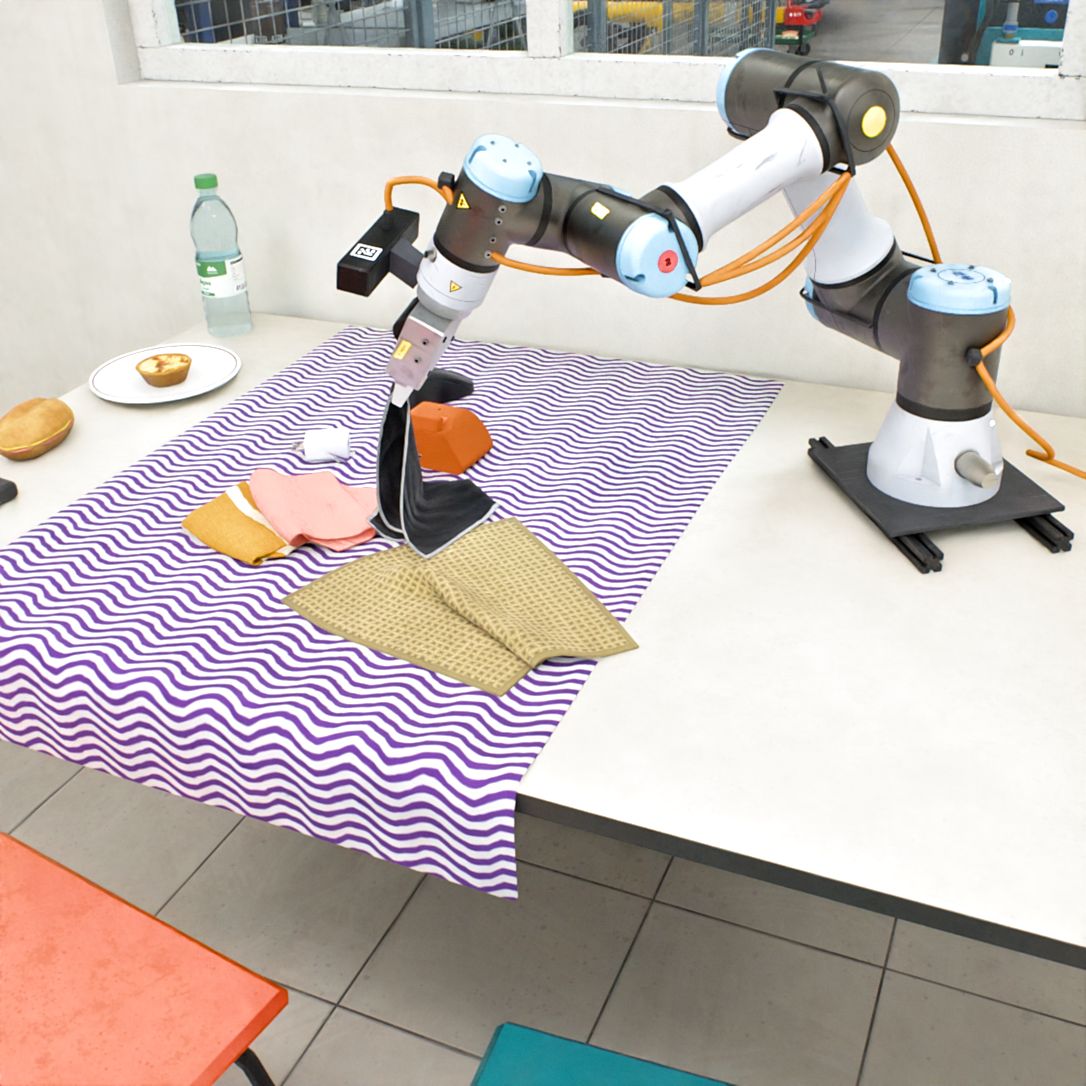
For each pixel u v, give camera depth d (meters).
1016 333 1.370
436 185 1.019
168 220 1.790
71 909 1.135
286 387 1.508
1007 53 3.224
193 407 1.466
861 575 1.082
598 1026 1.537
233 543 1.138
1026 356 1.378
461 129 1.528
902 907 0.759
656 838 0.819
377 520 1.181
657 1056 1.495
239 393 1.499
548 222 0.986
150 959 1.080
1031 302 1.347
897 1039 1.503
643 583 1.081
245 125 1.655
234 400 1.478
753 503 1.206
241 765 0.952
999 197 1.308
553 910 1.709
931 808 0.820
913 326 1.093
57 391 2.067
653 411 1.406
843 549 1.122
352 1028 1.547
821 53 8.442
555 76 1.496
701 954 1.631
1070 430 1.327
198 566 1.133
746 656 0.981
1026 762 0.857
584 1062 0.974
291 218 1.699
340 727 0.913
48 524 1.216
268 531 1.154
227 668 0.989
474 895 1.738
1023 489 1.157
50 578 1.124
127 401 1.447
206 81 1.706
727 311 1.501
